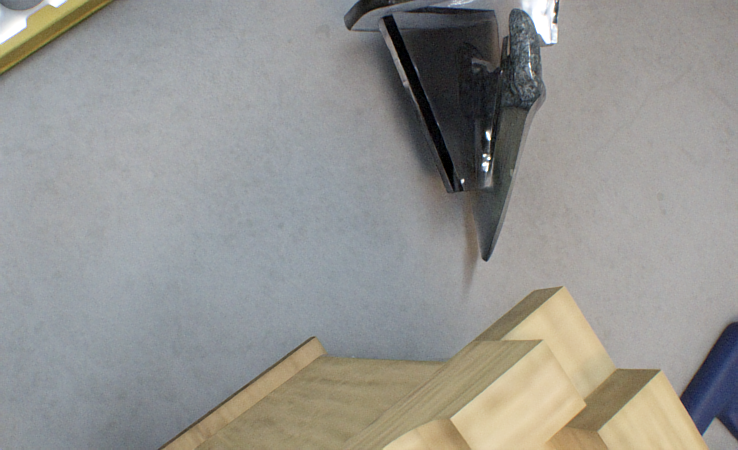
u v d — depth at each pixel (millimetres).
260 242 191
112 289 179
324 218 196
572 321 89
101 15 186
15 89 177
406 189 204
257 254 190
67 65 182
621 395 83
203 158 189
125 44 187
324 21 203
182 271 184
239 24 196
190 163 188
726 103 240
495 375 77
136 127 185
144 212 183
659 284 223
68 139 180
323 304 193
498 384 75
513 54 176
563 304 89
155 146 186
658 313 222
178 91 189
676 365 222
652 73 232
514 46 175
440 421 75
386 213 201
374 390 124
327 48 202
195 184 188
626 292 219
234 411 176
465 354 90
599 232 219
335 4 204
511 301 208
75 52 183
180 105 189
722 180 236
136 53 187
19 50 173
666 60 235
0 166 174
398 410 86
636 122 228
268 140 194
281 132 196
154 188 185
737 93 242
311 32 201
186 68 191
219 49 194
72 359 174
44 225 176
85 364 175
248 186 192
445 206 206
